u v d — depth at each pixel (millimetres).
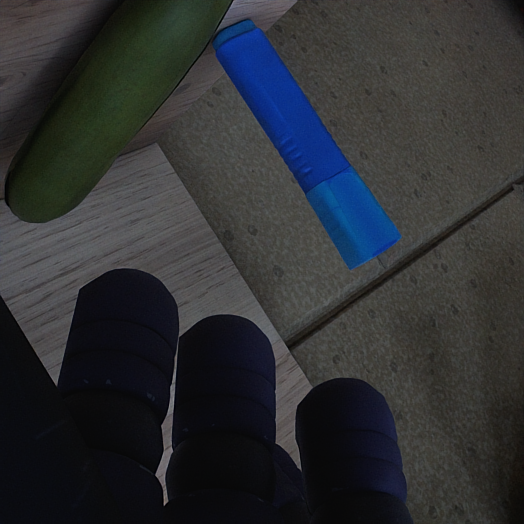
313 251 604
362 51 750
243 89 408
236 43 406
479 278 708
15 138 380
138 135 495
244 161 602
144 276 122
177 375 134
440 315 657
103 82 311
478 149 793
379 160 695
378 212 407
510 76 896
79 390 111
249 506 116
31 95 346
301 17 718
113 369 111
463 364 649
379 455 130
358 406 134
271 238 585
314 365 559
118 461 103
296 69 683
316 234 613
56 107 331
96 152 336
